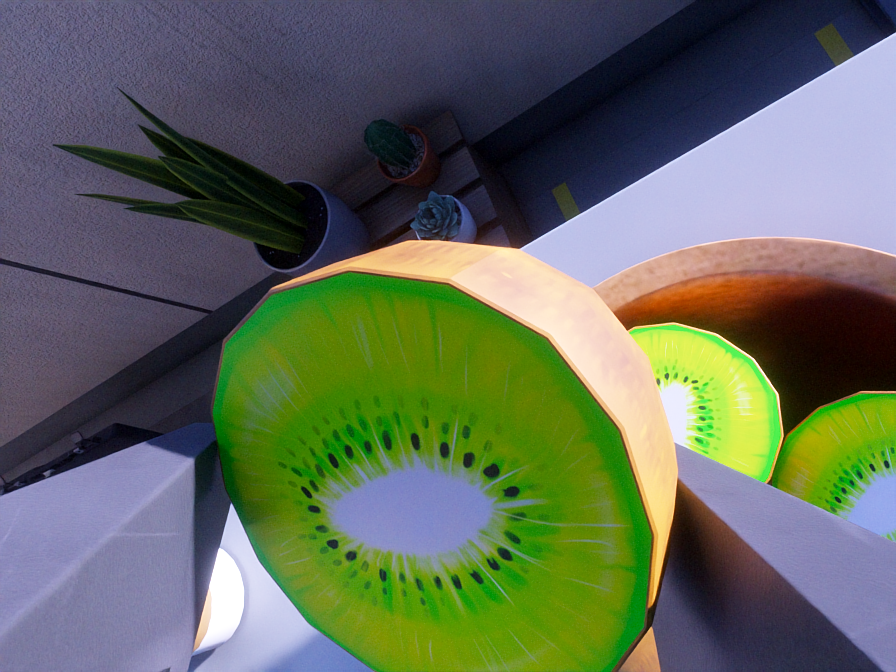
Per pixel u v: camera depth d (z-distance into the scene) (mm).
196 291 1465
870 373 211
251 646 327
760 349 226
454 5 1021
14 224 1095
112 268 1288
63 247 1186
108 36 863
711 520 74
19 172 1005
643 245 278
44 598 51
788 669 58
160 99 979
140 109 801
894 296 185
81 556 57
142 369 1692
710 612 73
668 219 276
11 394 1571
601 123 1379
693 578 78
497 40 1119
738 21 1297
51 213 1103
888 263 186
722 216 267
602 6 1139
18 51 839
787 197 259
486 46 1122
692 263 207
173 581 77
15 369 1482
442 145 1174
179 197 1179
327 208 1082
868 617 53
